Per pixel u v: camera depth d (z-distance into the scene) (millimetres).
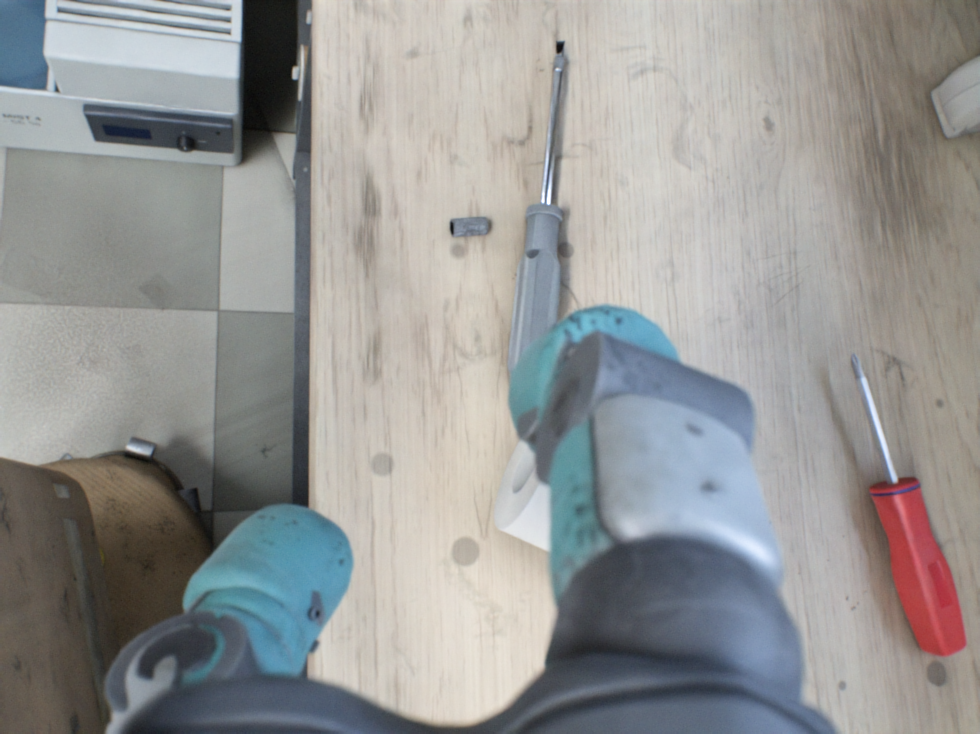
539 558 399
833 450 460
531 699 71
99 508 921
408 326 402
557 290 408
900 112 521
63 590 381
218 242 1275
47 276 1195
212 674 128
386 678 369
